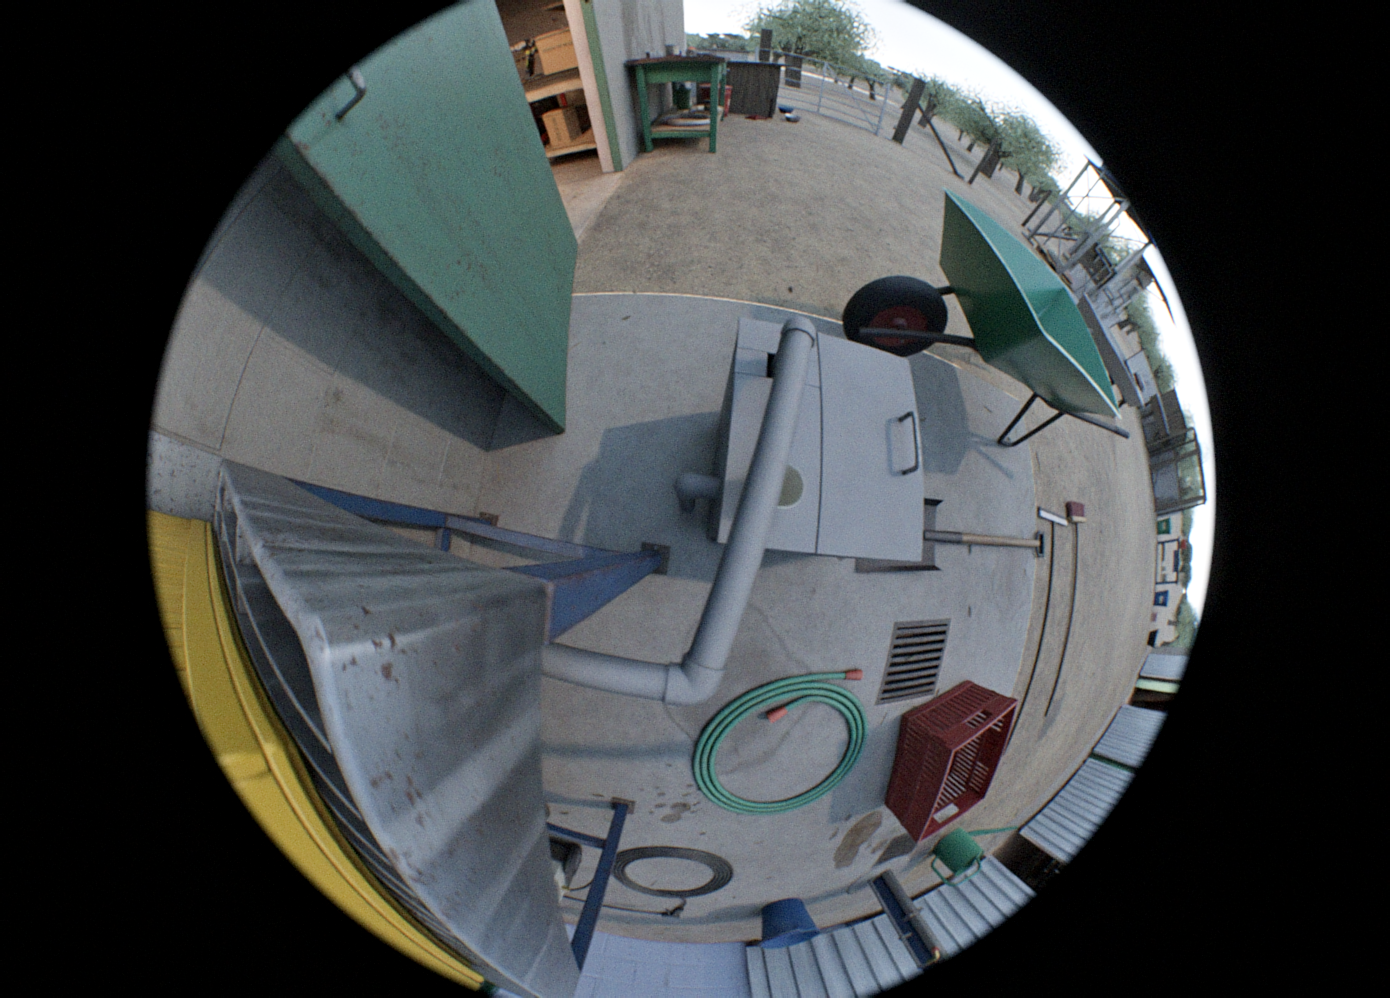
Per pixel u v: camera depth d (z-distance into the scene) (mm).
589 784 681
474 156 252
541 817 112
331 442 317
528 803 102
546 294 730
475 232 350
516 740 105
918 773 488
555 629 160
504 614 106
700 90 1289
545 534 833
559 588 164
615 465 860
